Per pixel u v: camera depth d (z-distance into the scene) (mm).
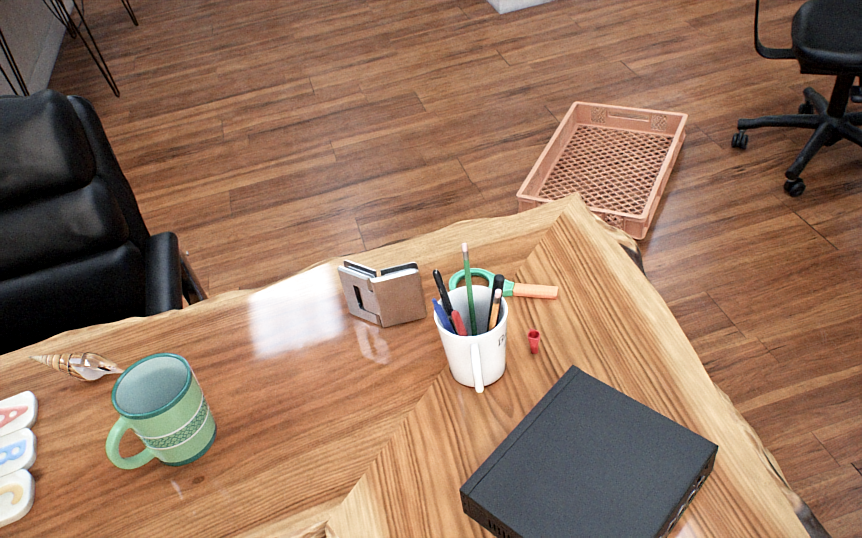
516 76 3013
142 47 3844
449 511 739
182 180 2762
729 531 683
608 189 2335
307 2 4001
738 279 1964
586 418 748
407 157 2660
